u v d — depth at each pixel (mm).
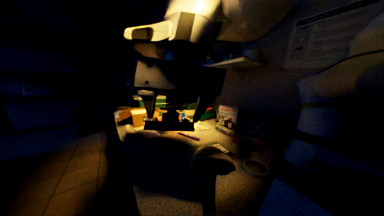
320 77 292
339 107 298
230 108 688
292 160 360
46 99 2286
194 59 163
